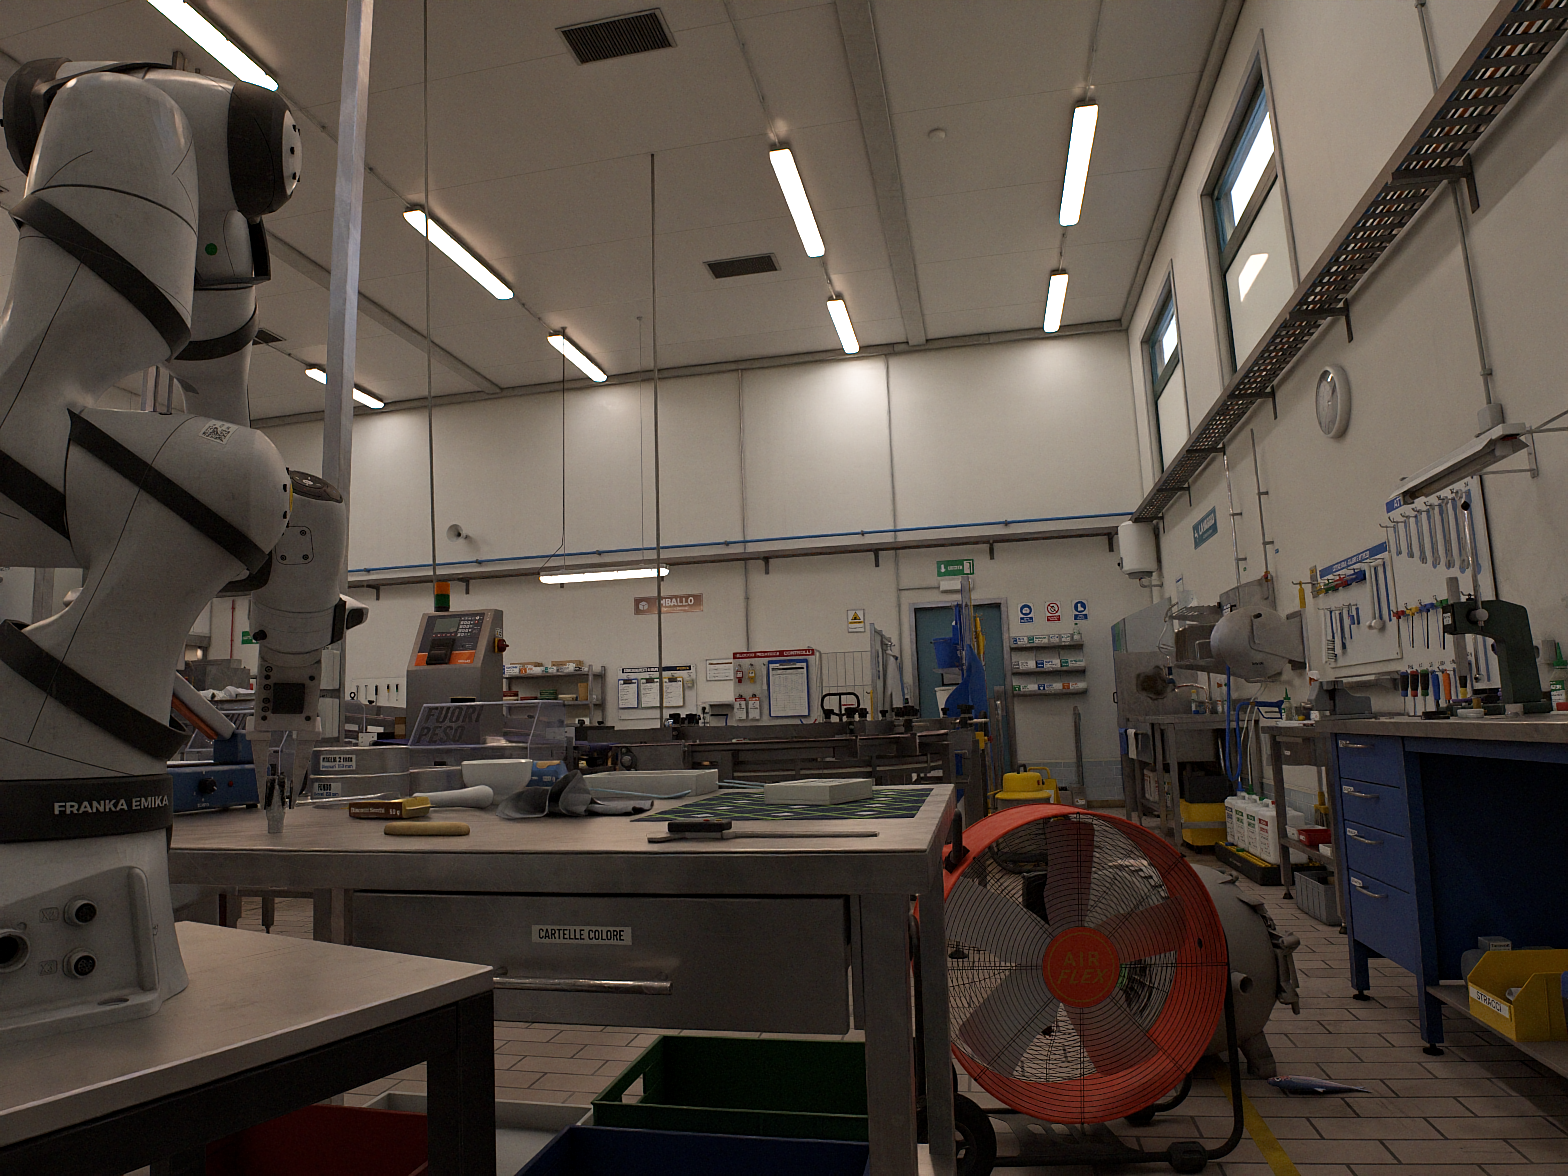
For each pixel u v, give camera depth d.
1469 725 2.142
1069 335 10.251
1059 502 10.058
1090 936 2.026
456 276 8.629
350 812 1.292
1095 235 8.262
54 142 0.622
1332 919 4.045
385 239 7.907
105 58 5.535
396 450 11.826
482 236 7.941
